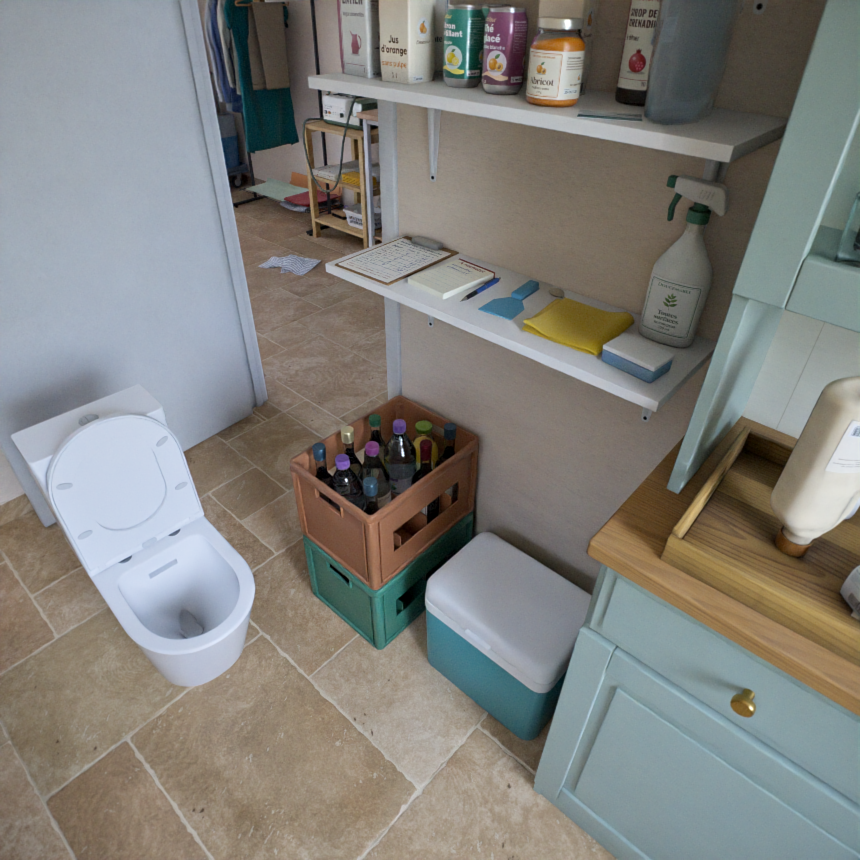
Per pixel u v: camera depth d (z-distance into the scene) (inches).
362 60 41.09
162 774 54.74
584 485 55.75
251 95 159.50
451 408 63.84
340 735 58.00
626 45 32.86
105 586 55.83
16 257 63.09
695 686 32.45
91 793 53.21
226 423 95.69
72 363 72.53
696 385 43.51
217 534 61.25
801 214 23.63
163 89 67.65
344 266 49.97
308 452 59.43
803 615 26.92
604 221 42.56
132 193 69.84
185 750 56.54
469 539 70.01
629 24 32.29
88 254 68.80
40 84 58.33
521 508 63.51
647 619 32.64
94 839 50.27
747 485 35.13
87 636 66.10
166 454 56.99
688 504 34.44
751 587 28.12
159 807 52.47
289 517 81.15
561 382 52.03
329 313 129.05
